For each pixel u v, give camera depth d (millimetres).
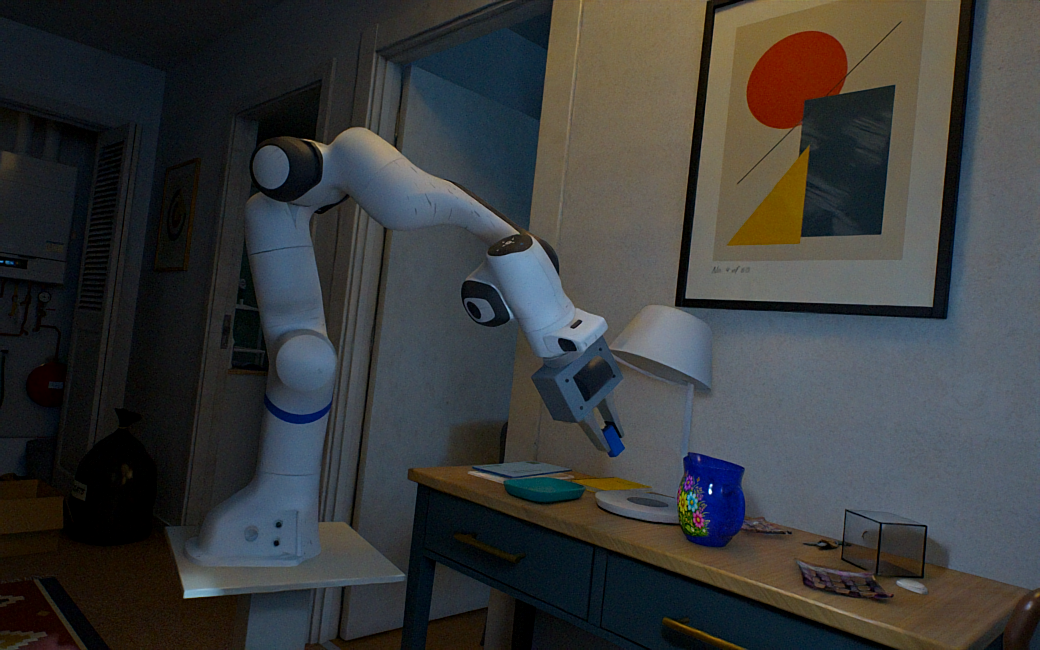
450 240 2676
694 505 1060
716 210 1453
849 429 1233
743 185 1416
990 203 1119
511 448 1793
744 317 1396
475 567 1304
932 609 871
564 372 1054
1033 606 731
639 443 1539
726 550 1054
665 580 1021
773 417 1332
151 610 2530
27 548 2954
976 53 1155
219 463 3521
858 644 831
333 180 1149
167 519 3414
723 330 1425
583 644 1588
